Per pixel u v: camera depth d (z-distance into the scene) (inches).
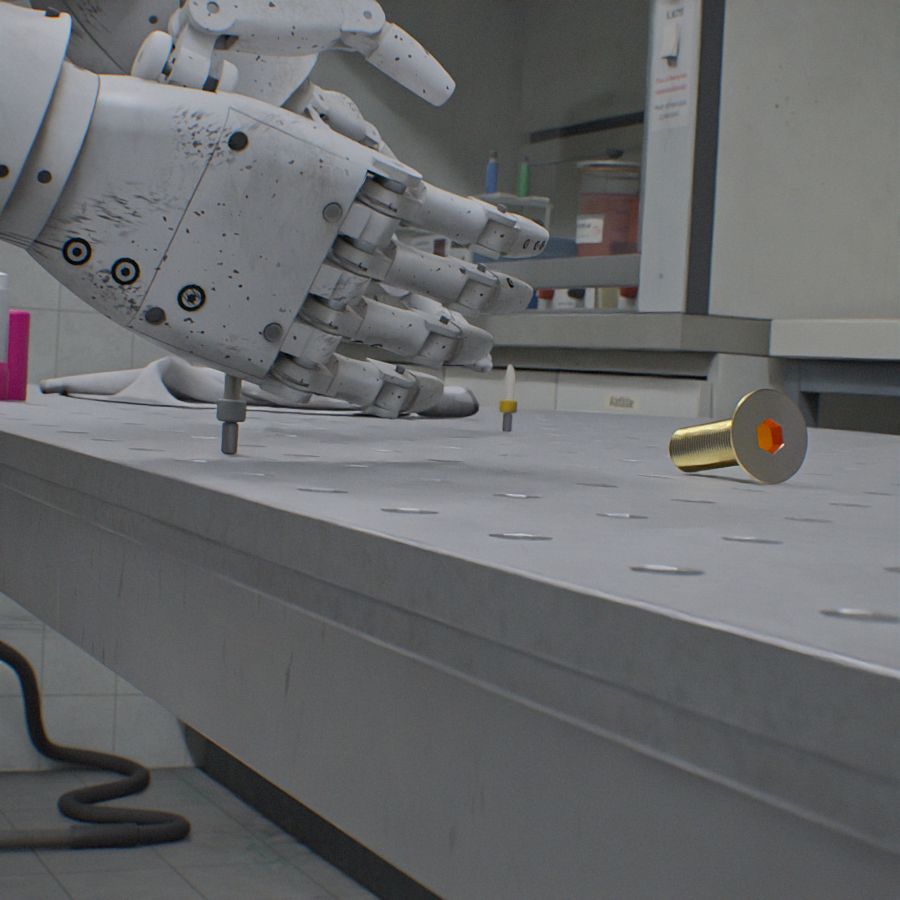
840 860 8.59
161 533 17.88
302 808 121.18
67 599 23.11
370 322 21.66
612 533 13.87
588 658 10.03
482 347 23.45
